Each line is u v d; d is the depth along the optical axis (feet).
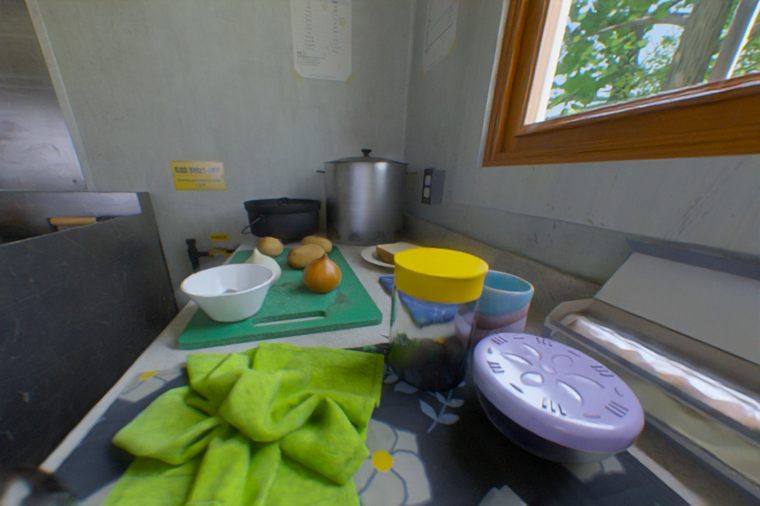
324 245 2.279
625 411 0.589
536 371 0.718
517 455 0.718
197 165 3.227
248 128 3.209
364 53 3.189
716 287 0.880
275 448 0.672
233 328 1.219
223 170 3.303
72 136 2.884
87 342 2.187
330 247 2.338
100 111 2.871
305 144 3.399
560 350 0.808
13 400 1.628
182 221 3.412
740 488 0.642
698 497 0.632
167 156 3.137
